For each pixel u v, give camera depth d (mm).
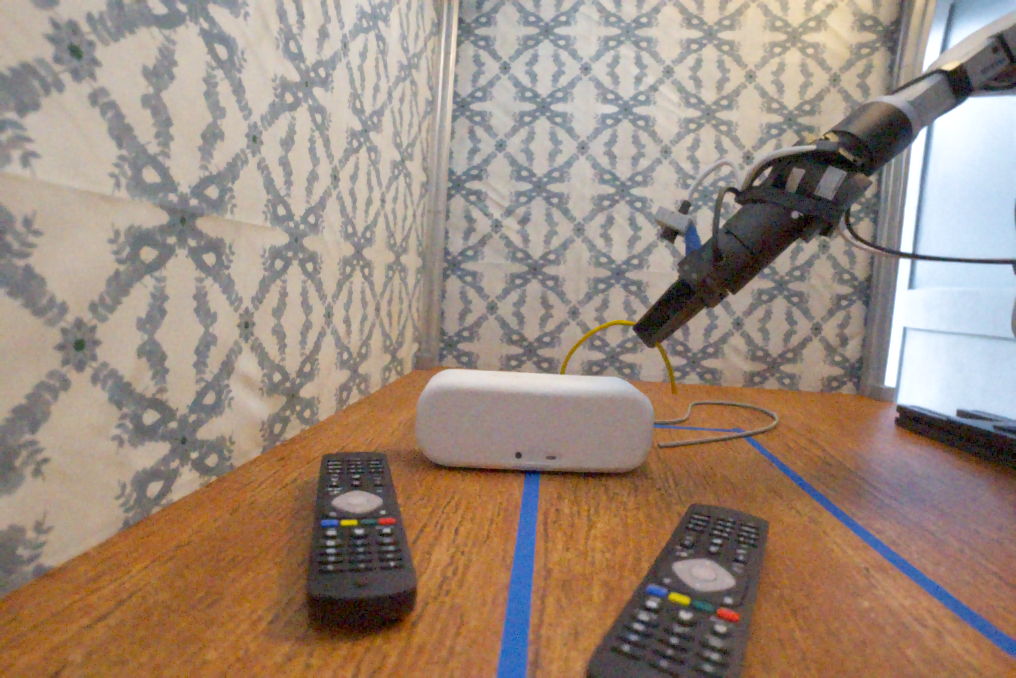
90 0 232
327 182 513
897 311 2069
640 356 898
